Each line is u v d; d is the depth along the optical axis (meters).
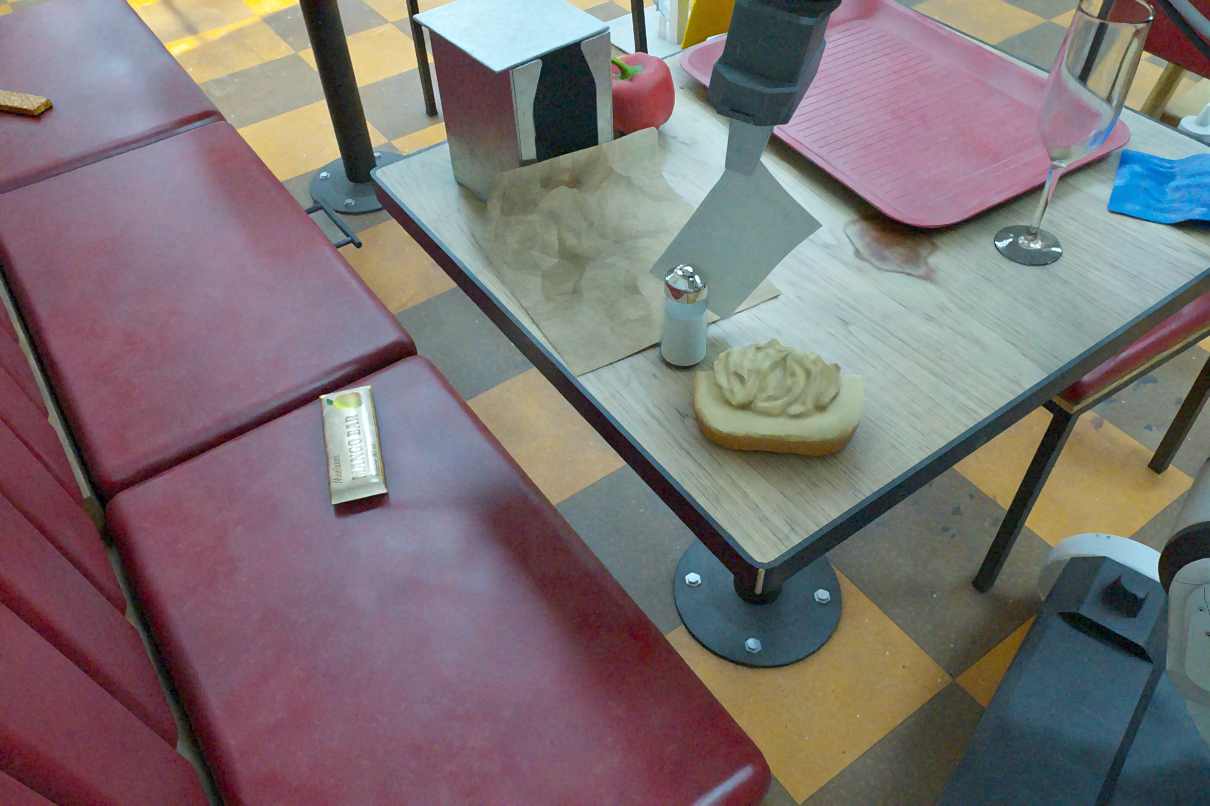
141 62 1.744
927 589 1.460
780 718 1.326
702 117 1.003
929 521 1.547
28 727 0.522
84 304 1.275
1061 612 1.206
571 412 1.737
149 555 0.992
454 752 0.837
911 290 0.803
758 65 0.570
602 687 0.875
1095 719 1.113
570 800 0.806
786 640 1.397
